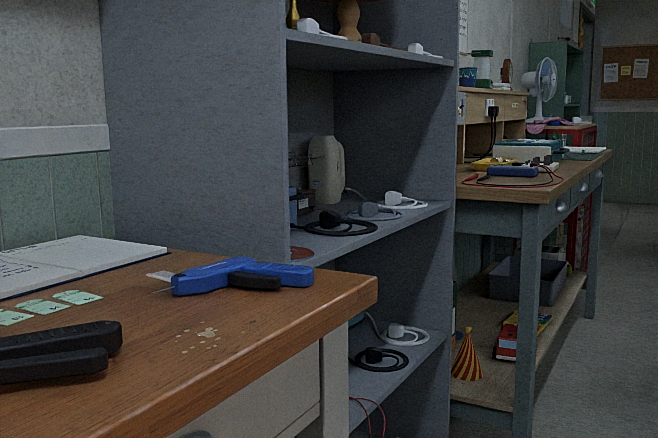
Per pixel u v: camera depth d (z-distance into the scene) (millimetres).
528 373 1805
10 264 879
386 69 1796
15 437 433
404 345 1726
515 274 3221
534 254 1742
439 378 1870
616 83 7088
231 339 616
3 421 455
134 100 1119
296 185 1749
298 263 1077
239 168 1027
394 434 1979
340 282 813
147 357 572
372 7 1787
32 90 1026
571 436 2134
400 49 1386
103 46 1135
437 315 1841
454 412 1967
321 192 1721
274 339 630
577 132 3305
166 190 1115
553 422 2231
